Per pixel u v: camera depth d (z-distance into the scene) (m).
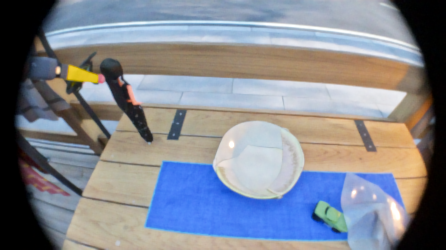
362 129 0.611
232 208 0.455
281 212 0.447
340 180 0.496
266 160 0.535
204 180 0.502
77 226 0.414
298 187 0.487
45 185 0.672
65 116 0.823
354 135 0.598
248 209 0.453
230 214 0.446
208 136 0.602
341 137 0.593
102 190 0.480
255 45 0.536
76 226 0.414
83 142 1.079
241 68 0.594
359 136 0.595
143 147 0.571
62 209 0.979
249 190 0.449
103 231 0.413
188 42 0.550
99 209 0.447
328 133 0.604
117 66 0.360
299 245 0.398
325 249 0.389
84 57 0.595
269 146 0.554
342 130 0.612
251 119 0.644
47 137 1.085
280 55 0.547
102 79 1.788
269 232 0.418
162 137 0.596
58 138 1.077
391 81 0.567
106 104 0.784
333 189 0.481
